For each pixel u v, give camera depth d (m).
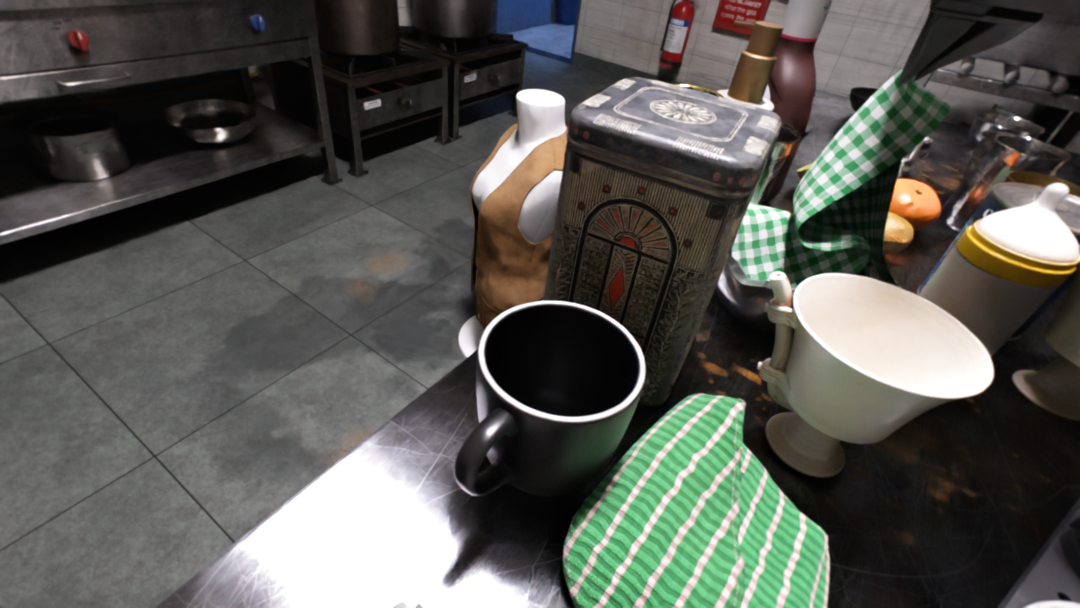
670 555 0.251
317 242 1.942
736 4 3.289
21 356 1.399
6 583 0.993
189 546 1.071
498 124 3.039
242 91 2.374
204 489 1.166
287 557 0.268
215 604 0.249
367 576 0.265
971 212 0.623
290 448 1.267
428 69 2.425
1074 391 0.403
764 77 0.456
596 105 0.293
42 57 1.376
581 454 0.254
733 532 0.259
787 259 0.480
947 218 0.649
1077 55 0.976
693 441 0.284
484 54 2.687
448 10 2.589
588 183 0.296
